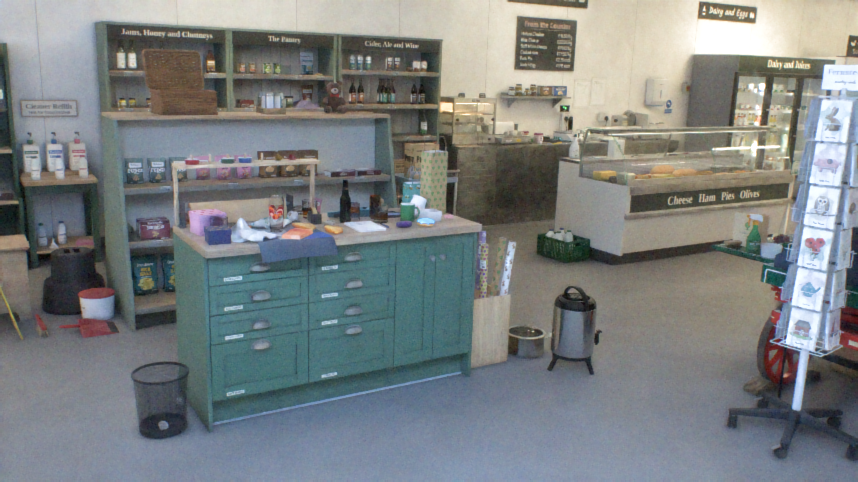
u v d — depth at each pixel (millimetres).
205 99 5232
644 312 5716
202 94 5211
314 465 3393
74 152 6574
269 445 3556
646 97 10195
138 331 4972
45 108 6576
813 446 3722
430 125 8300
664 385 4390
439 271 4159
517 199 8681
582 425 3861
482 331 4530
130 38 6463
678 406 4119
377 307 4013
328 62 7539
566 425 3856
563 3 9179
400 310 4081
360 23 7915
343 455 3488
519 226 8682
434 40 7936
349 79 7964
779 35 11361
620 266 7045
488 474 3366
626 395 4237
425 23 8302
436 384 4299
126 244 4922
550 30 9159
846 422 3994
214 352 3592
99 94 6775
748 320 5610
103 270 6352
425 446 3595
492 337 4580
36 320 5113
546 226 8732
